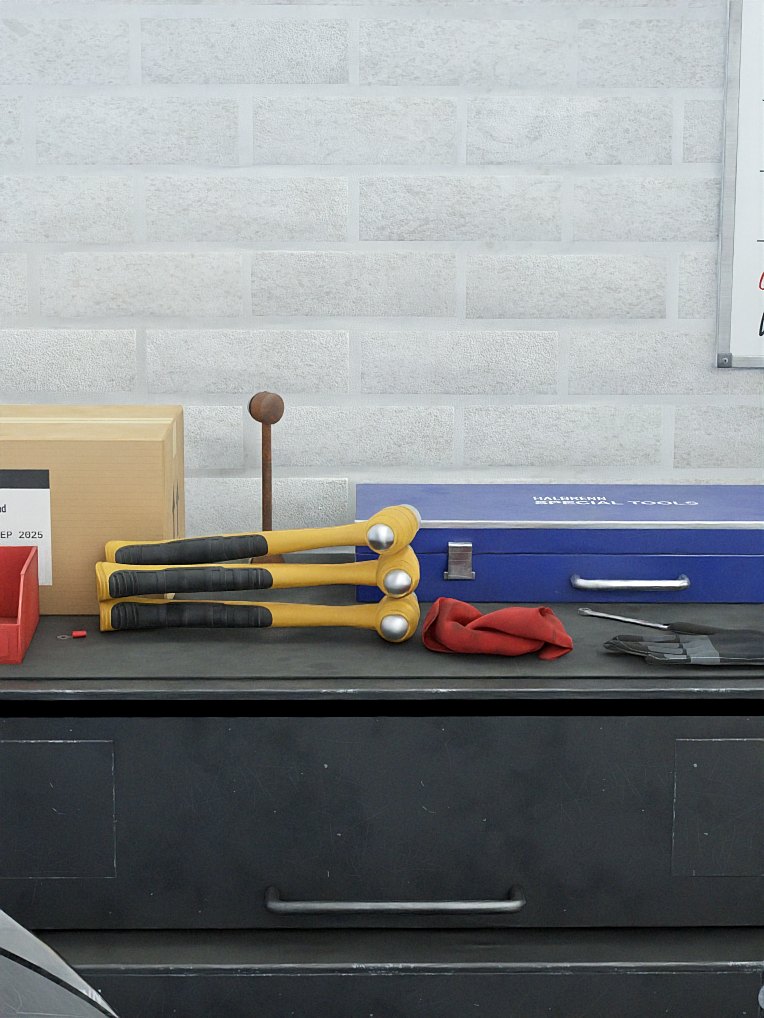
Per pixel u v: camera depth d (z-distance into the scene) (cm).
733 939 191.6
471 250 239.4
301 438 243.0
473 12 234.2
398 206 238.1
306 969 185.9
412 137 236.6
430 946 189.8
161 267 238.9
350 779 189.8
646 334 241.5
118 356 240.8
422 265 239.5
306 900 192.0
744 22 233.5
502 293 240.3
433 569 217.4
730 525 216.4
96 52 234.2
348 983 186.7
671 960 186.9
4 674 191.1
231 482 243.9
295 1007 187.0
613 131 237.0
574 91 236.1
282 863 191.2
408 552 202.6
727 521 216.7
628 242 239.5
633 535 216.7
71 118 235.5
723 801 190.7
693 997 187.6
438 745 189.3
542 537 216.7
